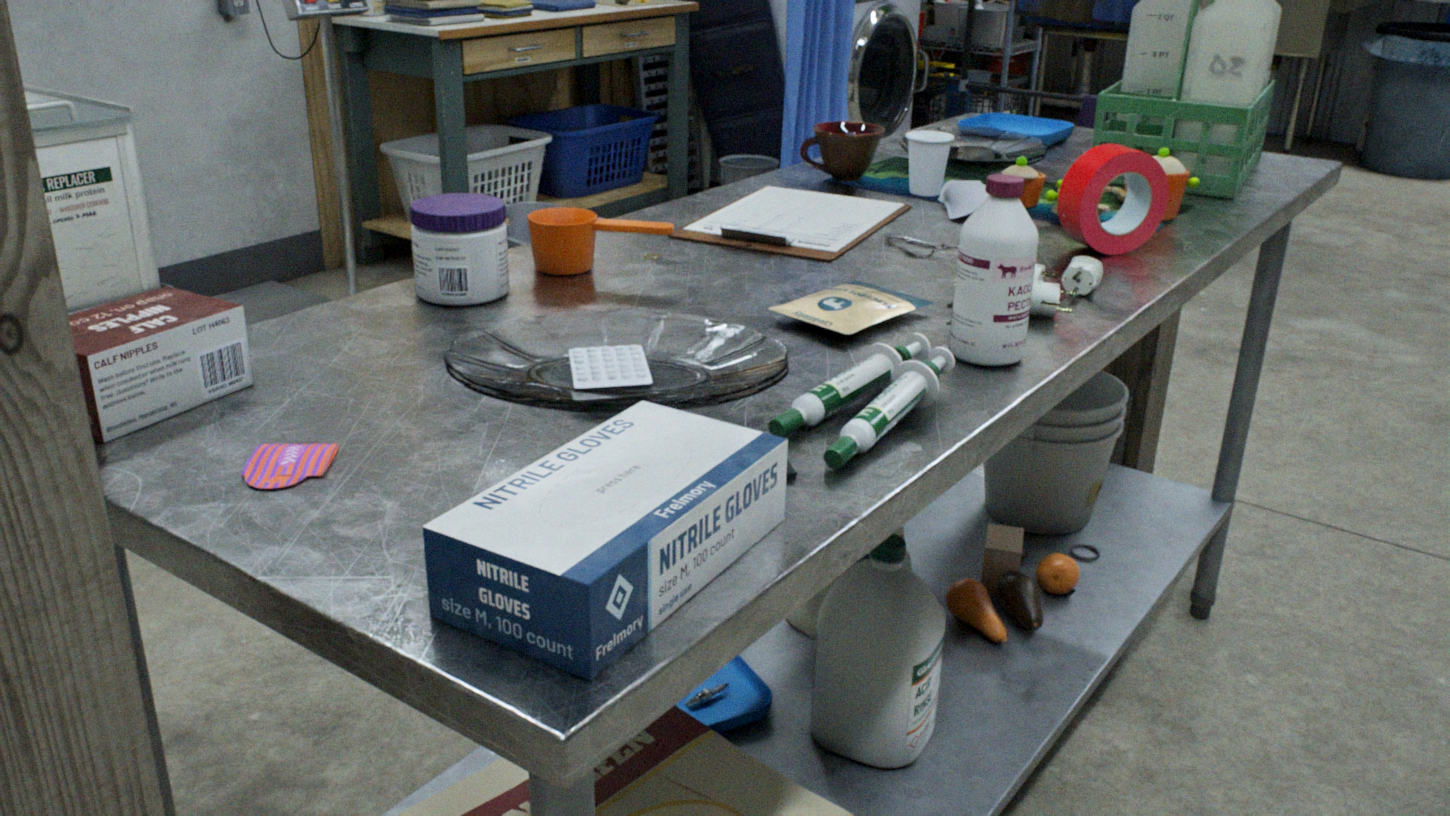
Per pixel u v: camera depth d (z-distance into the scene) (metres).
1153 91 1.967
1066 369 1.208
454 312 1.311
